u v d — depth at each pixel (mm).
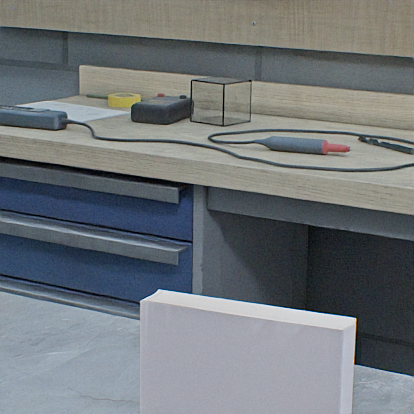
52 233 2018
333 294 2276
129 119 2182
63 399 1070
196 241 1914
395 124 2125
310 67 2209
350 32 2112
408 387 1110
